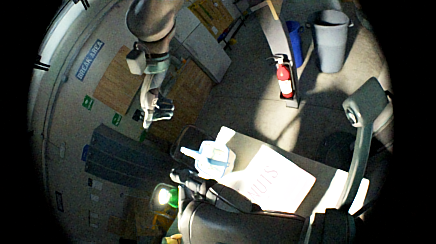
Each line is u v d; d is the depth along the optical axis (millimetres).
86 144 1217
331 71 706
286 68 600
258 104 1390
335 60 577
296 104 932
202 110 2379
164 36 133
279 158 301
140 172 1804
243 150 488
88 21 810
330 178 188
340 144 451
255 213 52
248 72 1839
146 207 1819
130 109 1887
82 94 1164
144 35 108
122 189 1906
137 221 1320
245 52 2232
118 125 1767
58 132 819
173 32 148
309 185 198
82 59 1006
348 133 453
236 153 508
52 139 693
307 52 1059
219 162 353
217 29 2769
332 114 646
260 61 1730
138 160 1757
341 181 153
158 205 861
